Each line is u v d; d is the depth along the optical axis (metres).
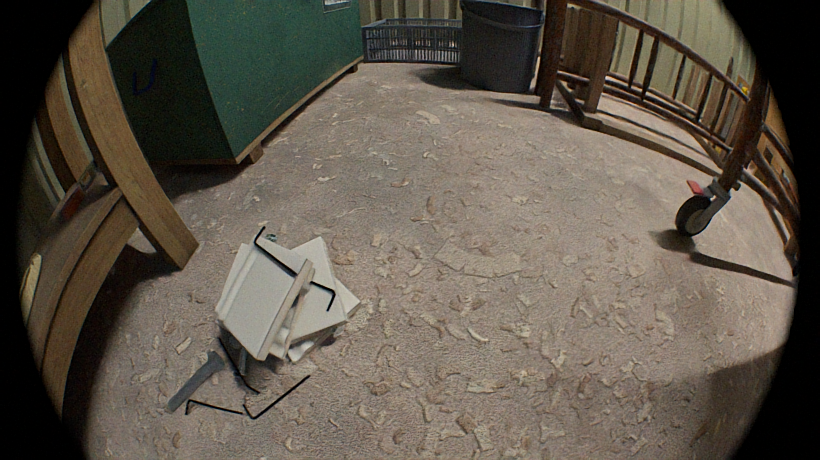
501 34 0.749
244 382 0.292
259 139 0.643
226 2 0.363
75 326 0.179
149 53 0.348
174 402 0.263
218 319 0.331
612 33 0.519
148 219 0.344
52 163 0.264
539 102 0.852
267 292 0.292
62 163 0.312
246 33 0.468
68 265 0.174
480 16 0.719
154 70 0.376
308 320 0.335
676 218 0.440
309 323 0.333
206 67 0.401
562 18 0.586
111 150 0.237
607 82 0.778
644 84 0.635
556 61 0.705
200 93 0.439
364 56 1.198
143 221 0.333
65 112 0.228
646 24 0.464
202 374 0.297
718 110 0.508
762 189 0.236
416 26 1.037
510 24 0.710
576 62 0.810
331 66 0.901
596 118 0.725
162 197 0.370
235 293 0.315
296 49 0.676
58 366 0.114
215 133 0.522
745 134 0.208
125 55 0.337
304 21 0.658
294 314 0.325
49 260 0.171
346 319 0.335
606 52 0.575
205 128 0.514
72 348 0.161
